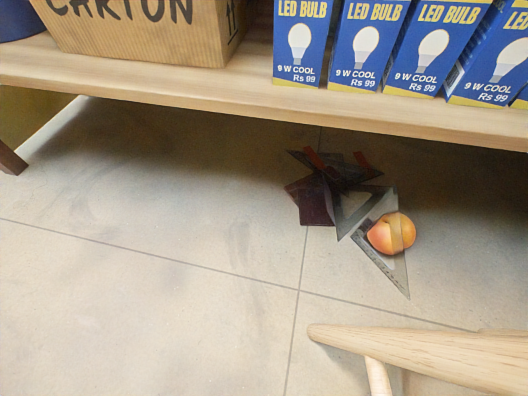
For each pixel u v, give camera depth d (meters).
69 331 0.456
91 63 0.397
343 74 0.312
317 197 0.608
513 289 0.479
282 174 0.669
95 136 0.785
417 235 0.552
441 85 0.328
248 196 0.629
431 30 0.260
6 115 0.662
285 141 0.747
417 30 0.263
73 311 0.477
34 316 0.473
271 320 0.458
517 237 0.543
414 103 0.311
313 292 0.486
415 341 0.198
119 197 0.638
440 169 0.665
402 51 0.282
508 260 0.513
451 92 0.301
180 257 0.536
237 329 0.451
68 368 0.423
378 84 0.314
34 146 0.764
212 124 0.805
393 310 0.463
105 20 0.358
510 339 0.140
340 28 0.274
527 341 0.131
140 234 0.572
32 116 0.724
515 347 0.133
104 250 0.551
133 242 0.561
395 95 0.322
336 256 0.528
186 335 0.447
